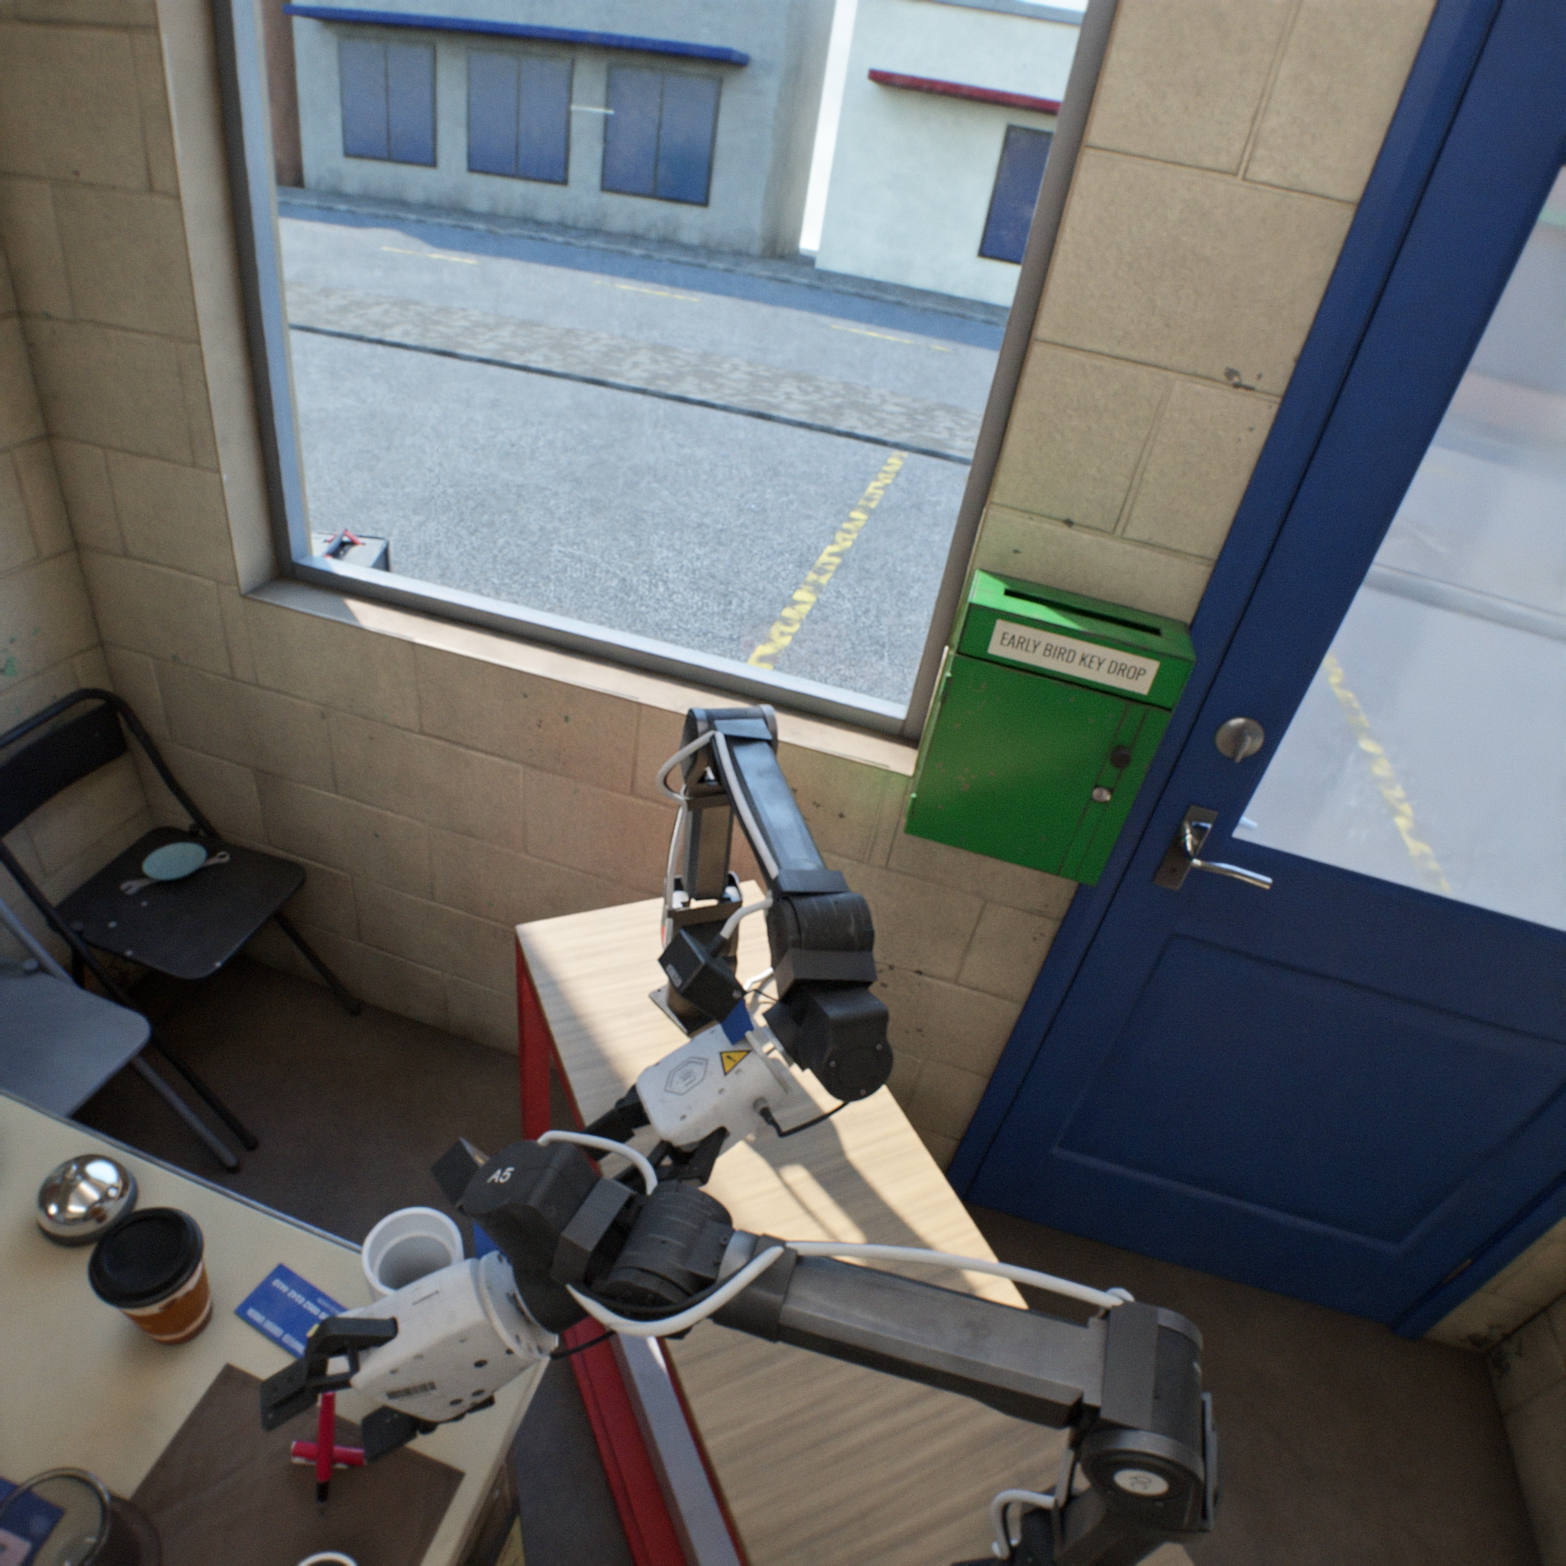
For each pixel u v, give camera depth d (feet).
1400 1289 5.852
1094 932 4.965
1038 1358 1.585
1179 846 4.540
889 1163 3.471
